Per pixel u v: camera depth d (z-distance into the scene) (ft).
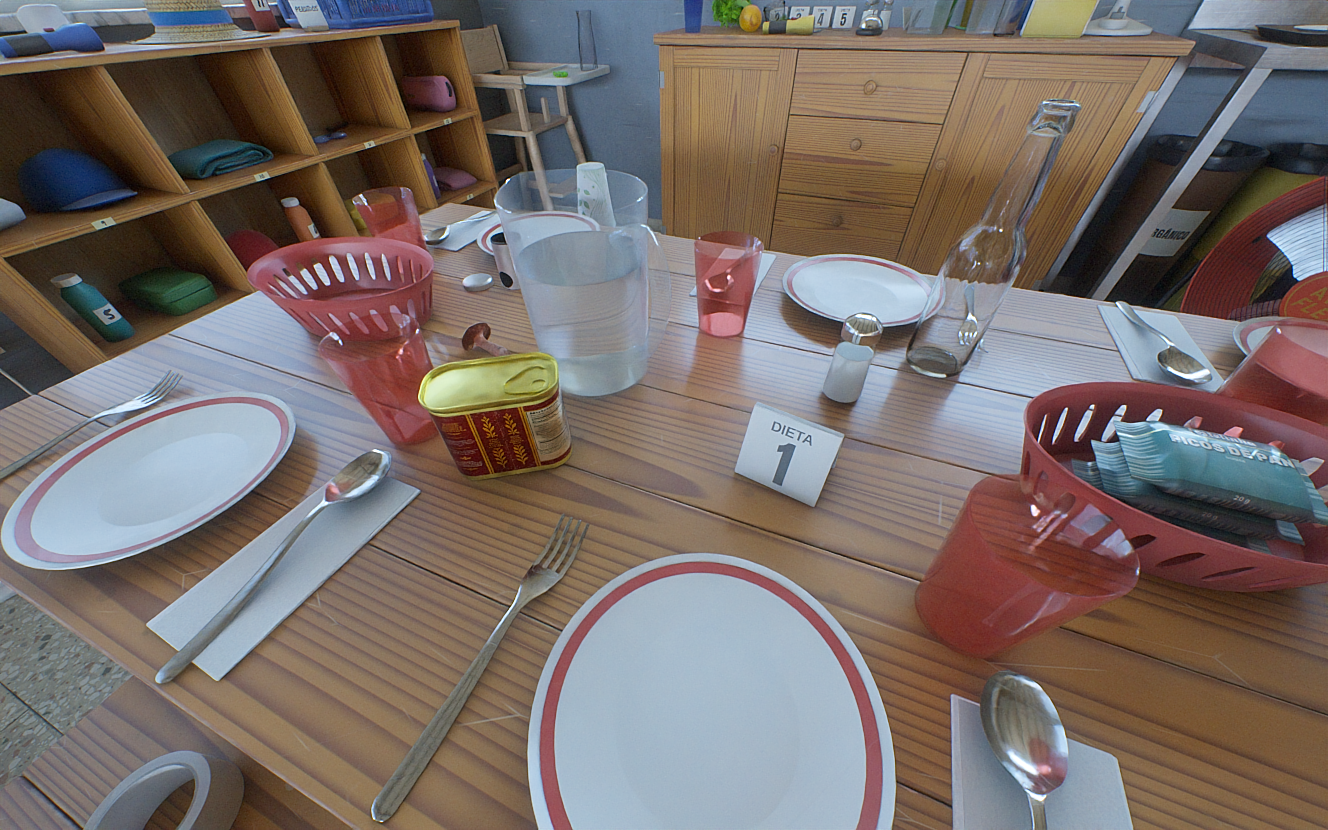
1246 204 4.999
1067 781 0.761
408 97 6.303
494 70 7.235
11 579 1.064
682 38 5.383
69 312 4.237
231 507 1.202
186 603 1.005
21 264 3.922
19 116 3.723
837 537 1.110
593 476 1.259
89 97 3.572
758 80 5.437
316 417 1.450
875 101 5.129
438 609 0.997
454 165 7.191
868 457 1.294
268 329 1.830
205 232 4.201
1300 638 0.927
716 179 6.355
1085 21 4.260
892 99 5.061
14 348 4.058
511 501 1.203
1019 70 4.547
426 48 6.148
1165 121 5.358
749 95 5.569
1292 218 4.310
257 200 5.311
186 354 1.713
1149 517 0.890
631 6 6.607
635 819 0.722
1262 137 5.157
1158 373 1.530
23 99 3.719
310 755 0.811
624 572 1.053
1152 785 0.763
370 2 4.938
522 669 0.907
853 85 5.112
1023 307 1.864
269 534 1.130
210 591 1.025
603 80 7.389
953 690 0.869
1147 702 0.850
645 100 7.343
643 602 0.957
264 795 1.533
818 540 1.105
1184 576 0.978
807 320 1.818
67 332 3.552
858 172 5.633
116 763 1.602
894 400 1.467
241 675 0.907
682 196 6.693
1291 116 4.984
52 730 2.971
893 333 1.742
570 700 0.826
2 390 4.059
